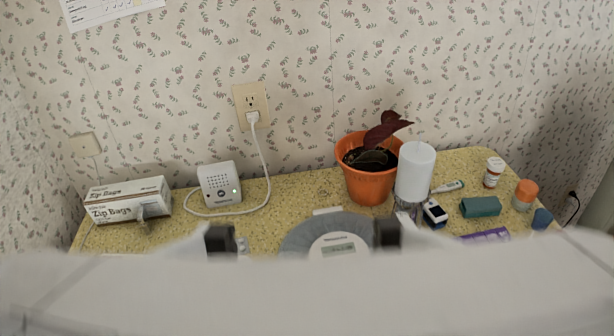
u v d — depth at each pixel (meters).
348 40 0.635
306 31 0.613
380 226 0.123
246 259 0.086
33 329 0.053
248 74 0.651
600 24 0.658
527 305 0.055
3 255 0.463
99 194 0.652
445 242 0.102
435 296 0.064
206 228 0.129
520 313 0.053
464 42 0.664
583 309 0.050
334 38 0.629
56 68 0.563
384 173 0.586
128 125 0.675
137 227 0.672
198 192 0.756
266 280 0.075
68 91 0.599
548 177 1.004
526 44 0.680
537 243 0.078
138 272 0.077
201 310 0.063
